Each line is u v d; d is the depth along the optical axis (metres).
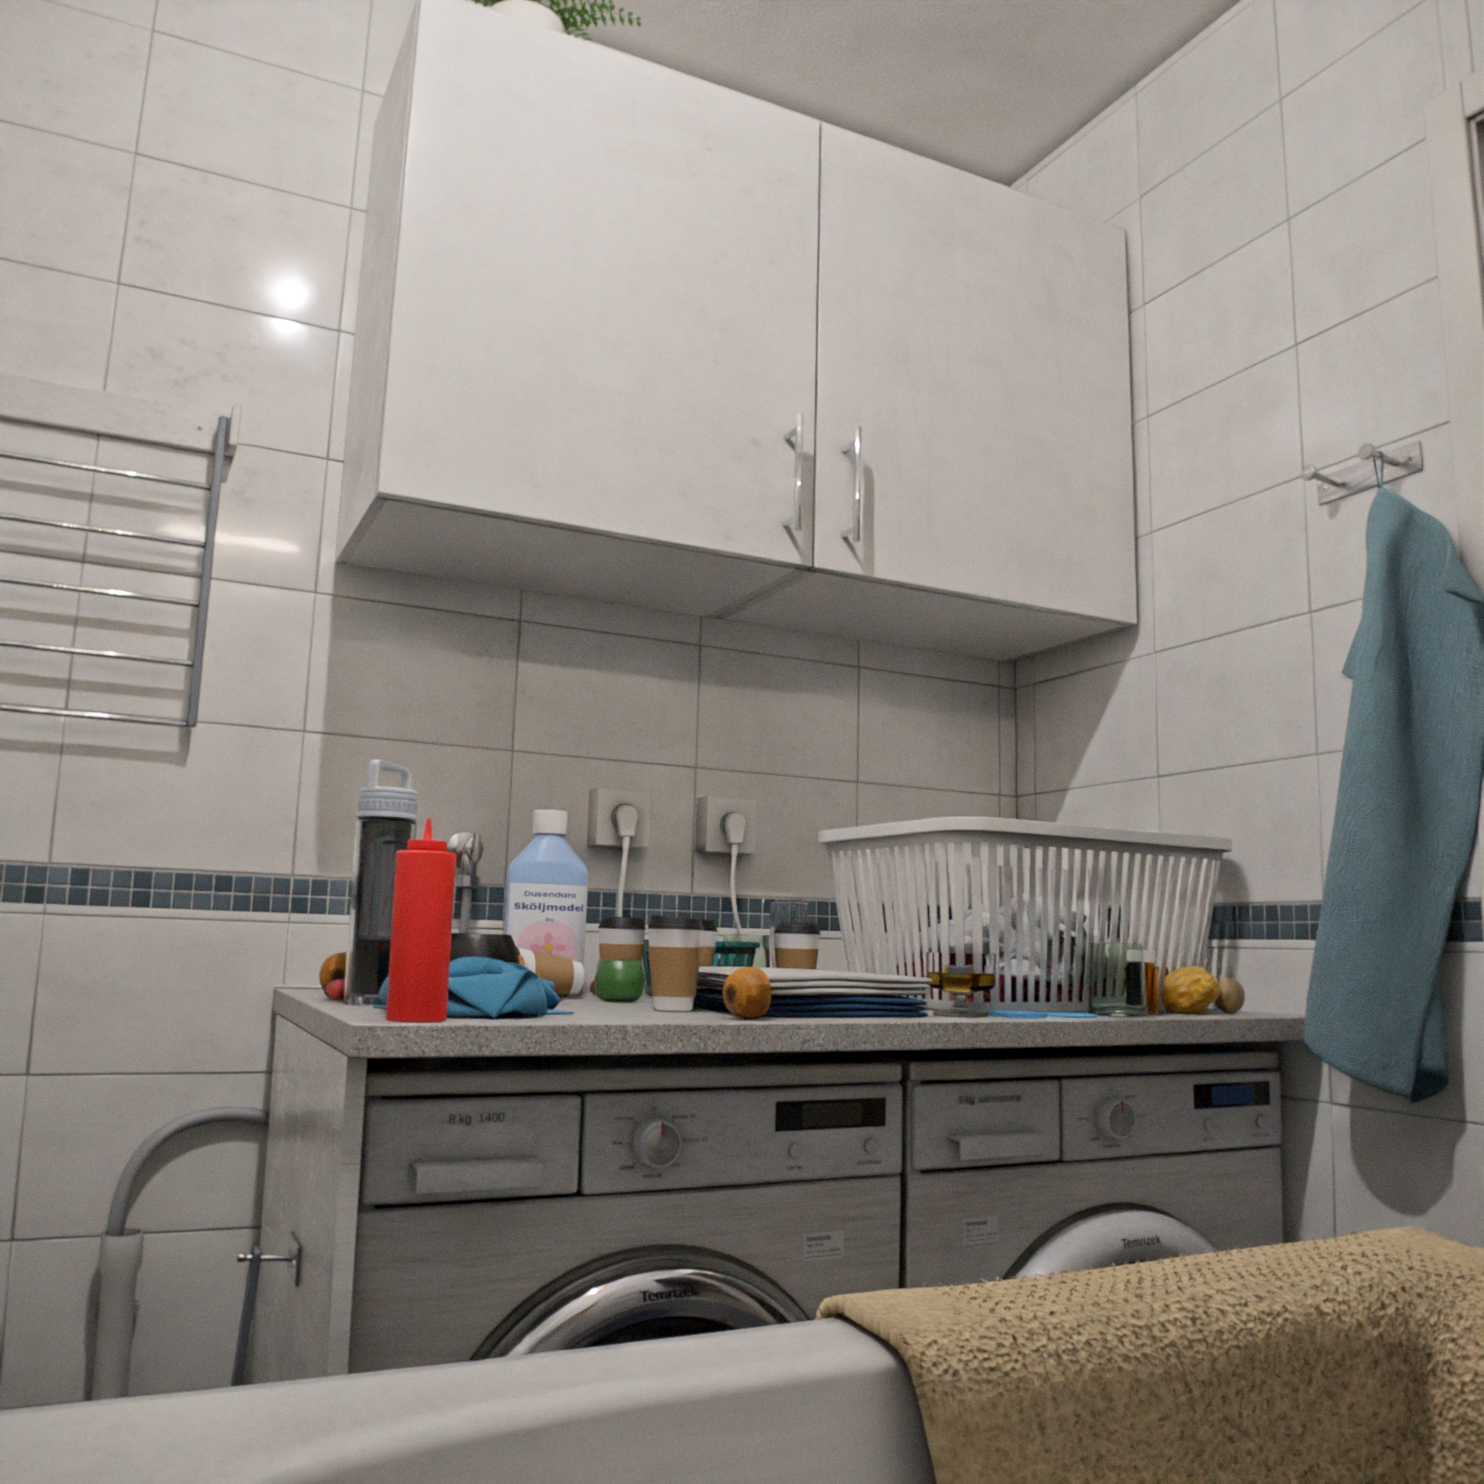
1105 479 2.038
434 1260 1.178
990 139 2.335
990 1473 0.359
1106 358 2.076
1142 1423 0.382
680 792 1.994
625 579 1.850
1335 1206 1.613
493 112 1.640
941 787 2.217
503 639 1.898
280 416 1.793
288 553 1.774
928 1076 1.443
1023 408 1.980
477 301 1.596
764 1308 1.270
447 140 1.606
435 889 1.175
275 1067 1.595
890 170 1.925
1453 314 1.575
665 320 1.714
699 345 1.732
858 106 2.253
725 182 1.787
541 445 1.609
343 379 1.840
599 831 1.881
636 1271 1.228
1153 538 2.033
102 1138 1.575
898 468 1.856
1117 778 2.057
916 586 1.853
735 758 2.044
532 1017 1.273
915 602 1.932
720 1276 1.259
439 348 1.565
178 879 1.655
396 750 1.805
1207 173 1.994
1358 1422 0.404
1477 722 1.490
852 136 1.901
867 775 2.152
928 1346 0.373
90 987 1.592
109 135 1.735
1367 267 1.704
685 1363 0.362
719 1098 1.324
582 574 1.830
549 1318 1.182
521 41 1.672
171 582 1.699
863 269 1.876
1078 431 2.026
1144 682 2.022
